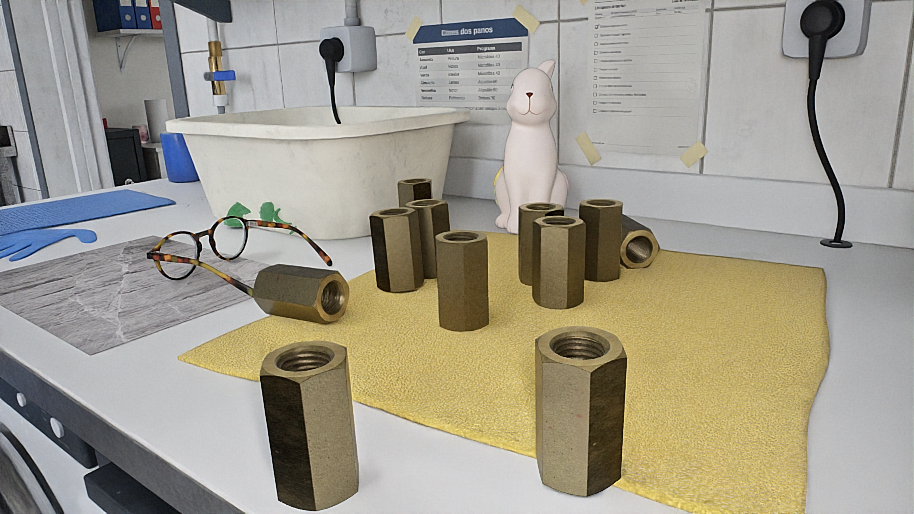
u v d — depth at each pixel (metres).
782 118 0.705
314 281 0.488
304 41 1.146
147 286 0.616
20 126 2.085
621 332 0.469
